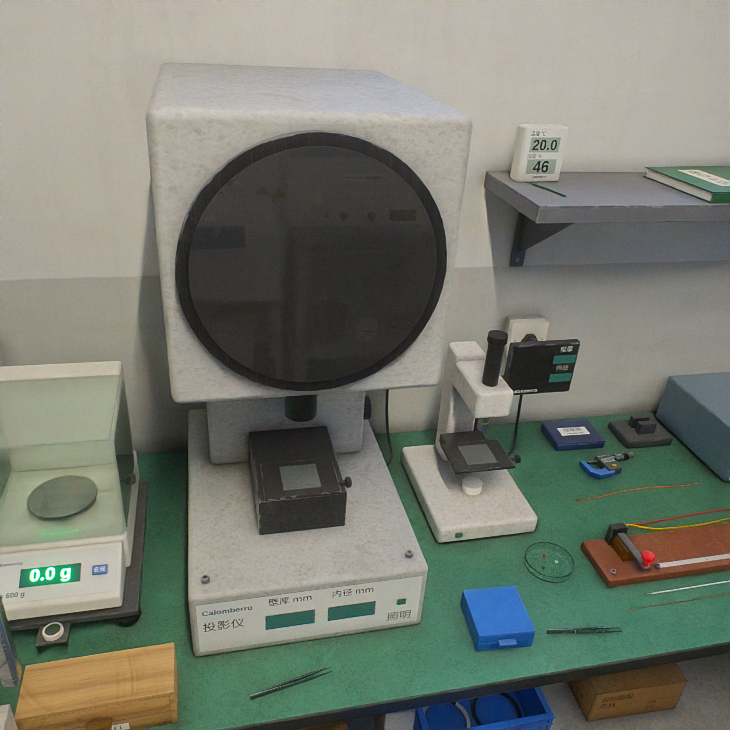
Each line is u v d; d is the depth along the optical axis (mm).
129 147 1163
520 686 1034
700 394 1552
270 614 1008
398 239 800
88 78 1098
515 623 1069
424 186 775
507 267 1442
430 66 1207
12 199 1162
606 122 1332
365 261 805
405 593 1051
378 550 1061
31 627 1010
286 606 1007
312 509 1071
